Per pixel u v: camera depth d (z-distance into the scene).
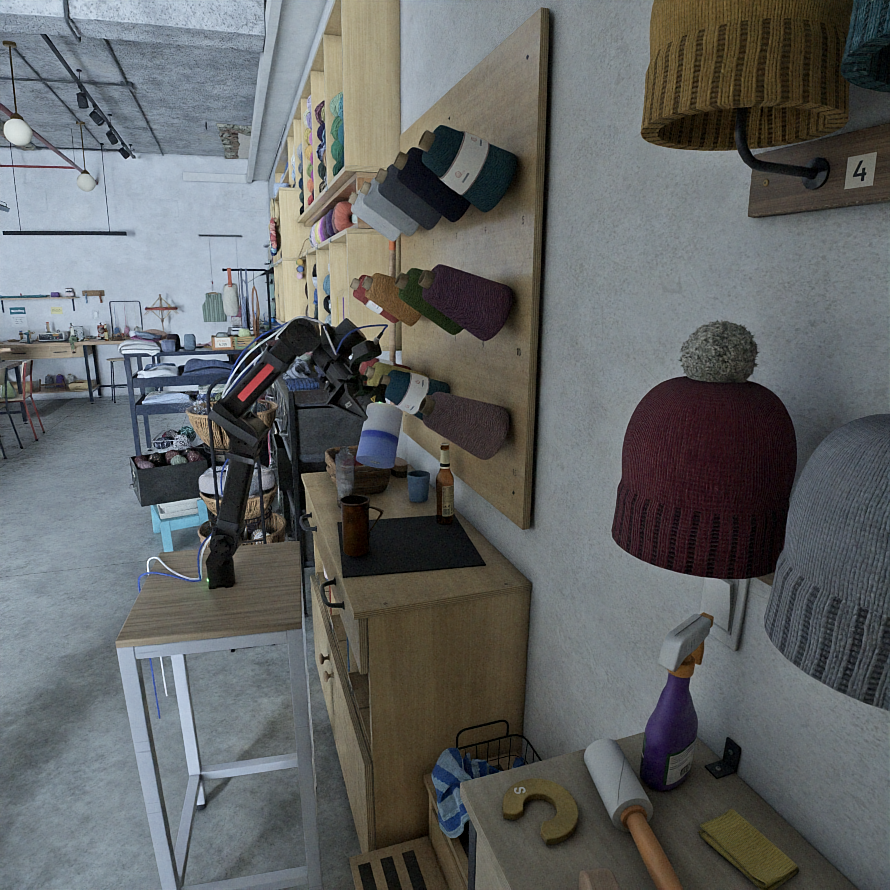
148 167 8.167
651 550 0.600
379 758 1.329
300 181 3.400
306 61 4.158
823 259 0.614
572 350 1.109
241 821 1.683
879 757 0.589
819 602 0.416
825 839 0.654
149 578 1.392
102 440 6.096
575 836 0.691
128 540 3.631
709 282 0.772
